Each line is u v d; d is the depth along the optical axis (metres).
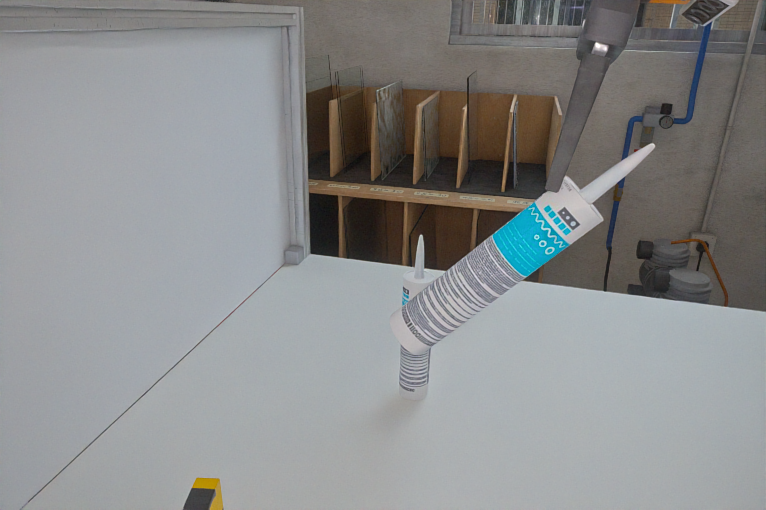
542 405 0.940
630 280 2.350
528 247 0.495
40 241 0.704
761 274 2.216
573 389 0.982
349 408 0.922
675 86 2.051
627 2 0.406
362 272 1.412
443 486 0.772
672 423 0.904
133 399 0.919
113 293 0.843
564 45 2.134
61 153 0.719
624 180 2.120
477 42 2.205
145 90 0.859
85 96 0.746
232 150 1.131
